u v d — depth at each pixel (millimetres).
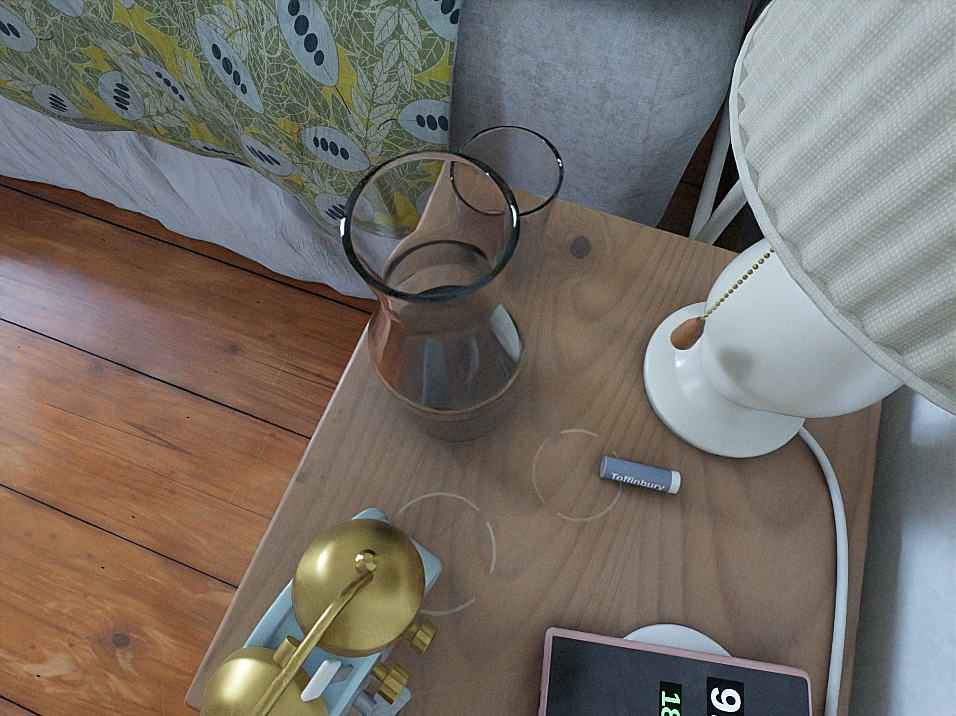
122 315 1055
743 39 636
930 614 293
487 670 296
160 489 935
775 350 229
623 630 303
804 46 124
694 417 330
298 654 156
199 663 840
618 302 377
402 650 300
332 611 161
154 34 502
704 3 437
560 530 323
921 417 351
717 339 259
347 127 517
